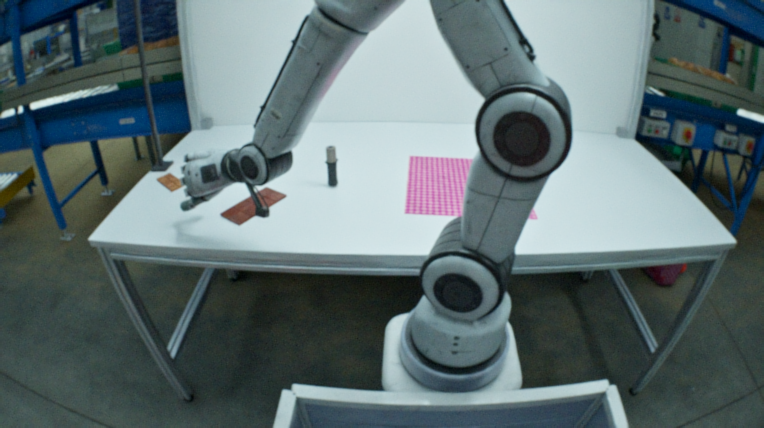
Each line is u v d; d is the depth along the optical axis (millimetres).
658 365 1064
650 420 1049
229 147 1251
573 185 1029
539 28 1218
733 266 1721
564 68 1287
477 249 534
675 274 1588
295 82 539
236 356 1413
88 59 3881
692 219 872
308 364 1403
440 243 578
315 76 523
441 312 596
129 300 921
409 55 1297
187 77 1297
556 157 415
